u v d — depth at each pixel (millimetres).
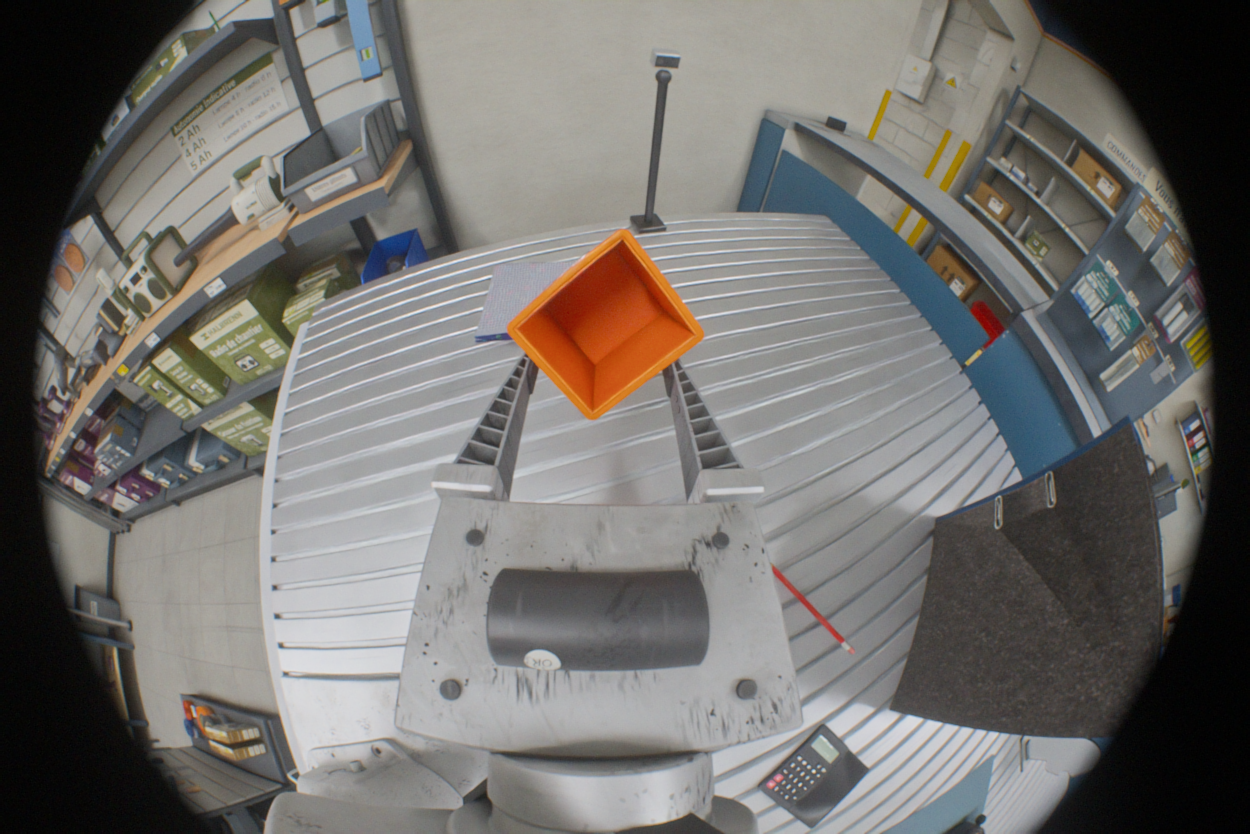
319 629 250
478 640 76
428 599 82
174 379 458
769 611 87
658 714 66
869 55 647
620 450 393
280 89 315
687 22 580
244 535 859
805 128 812
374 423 393
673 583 84
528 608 75
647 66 702
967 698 142
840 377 479
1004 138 874
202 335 458
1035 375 389
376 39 366
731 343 484
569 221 1146
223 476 852
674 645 73
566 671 73
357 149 549
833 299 573
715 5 528
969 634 193
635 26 577
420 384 425
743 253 608
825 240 681
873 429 423
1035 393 395
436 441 385
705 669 75
